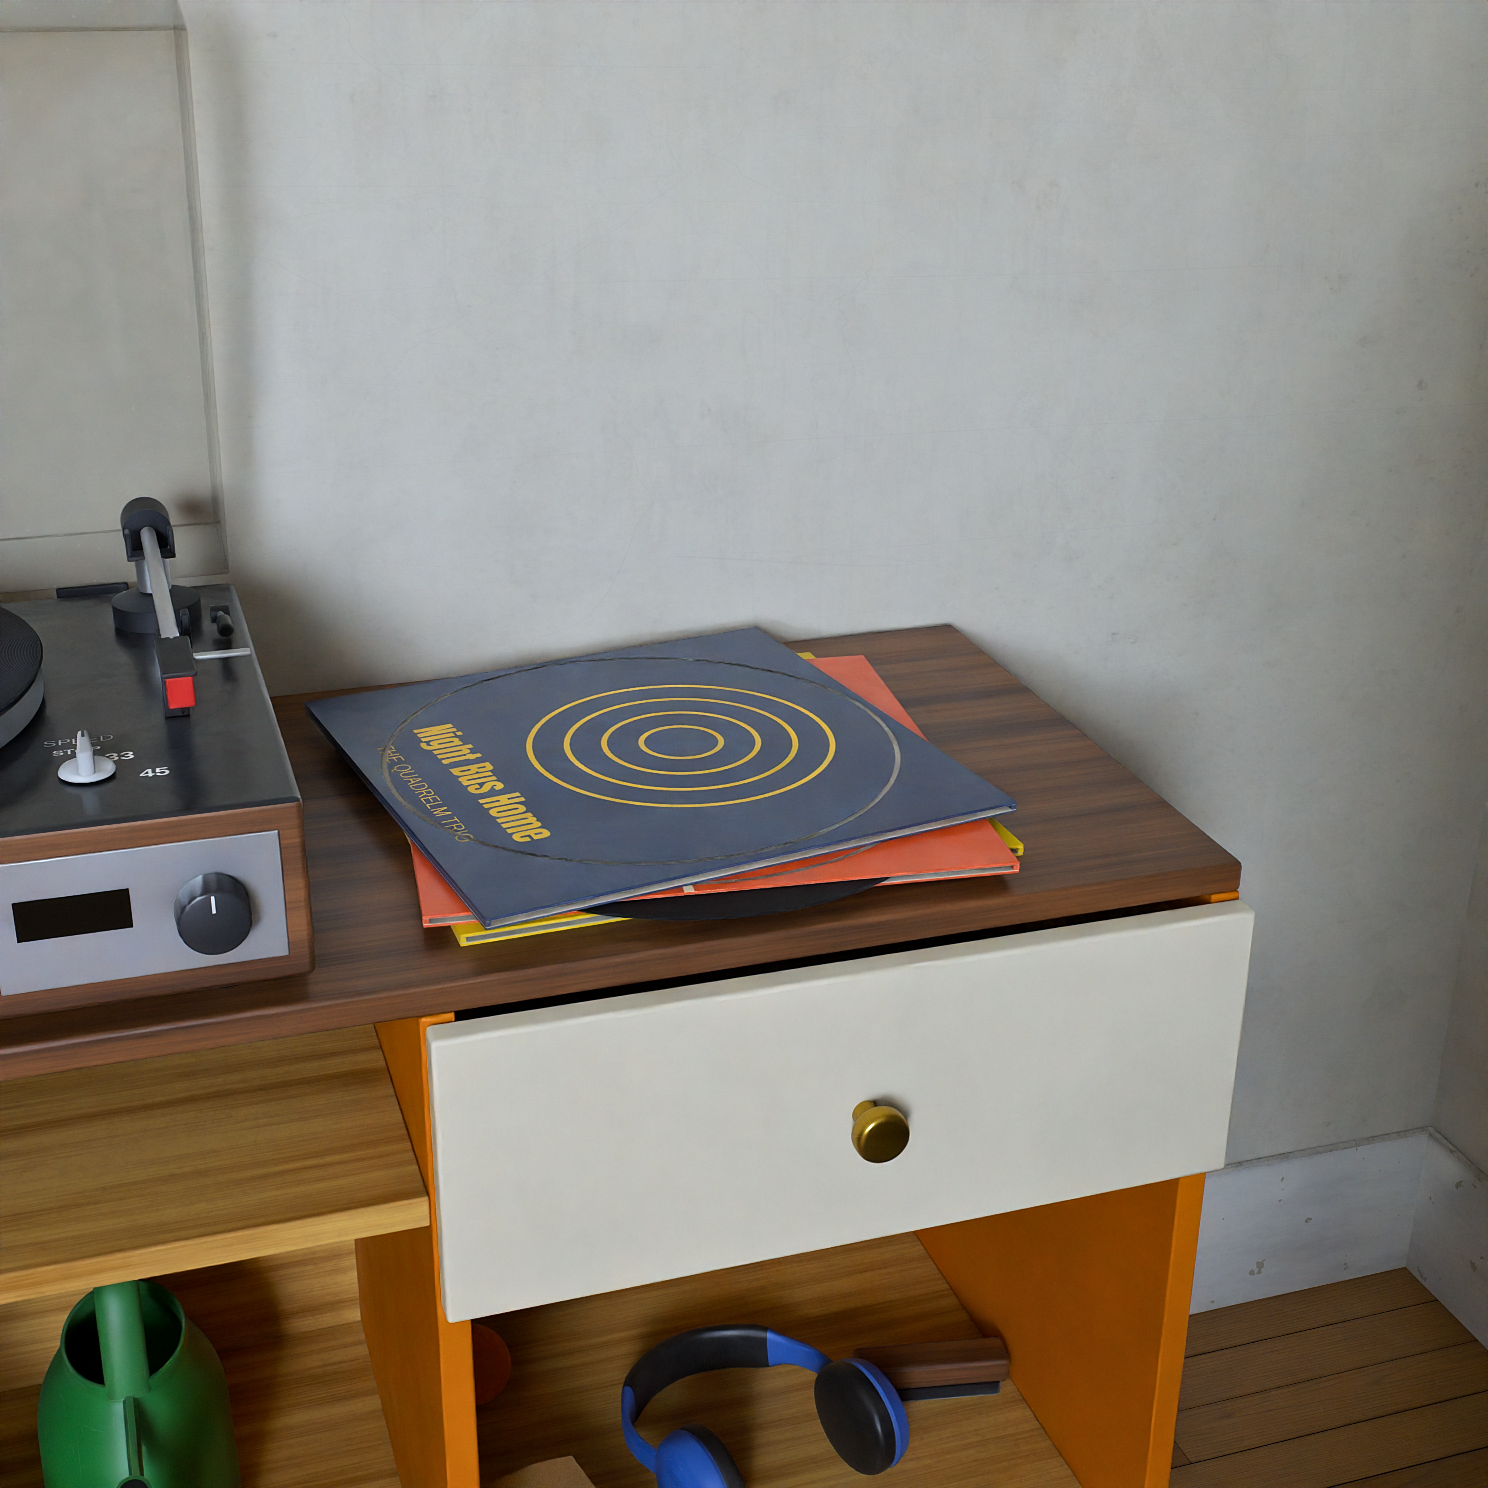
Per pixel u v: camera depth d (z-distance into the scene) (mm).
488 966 1008
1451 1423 1699
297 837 943
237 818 930
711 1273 1586
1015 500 1460
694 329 1336
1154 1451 1282
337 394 1278
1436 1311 1831
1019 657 1512
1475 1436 1685
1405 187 1464
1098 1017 1106
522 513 1347
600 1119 1028
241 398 1260
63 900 916
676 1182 1058
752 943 1041
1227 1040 1142
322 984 990
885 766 1186
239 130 1201
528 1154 1022
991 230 1376
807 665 1333
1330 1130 1802
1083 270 1408
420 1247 1103
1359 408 1523
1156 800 1196
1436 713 1659
